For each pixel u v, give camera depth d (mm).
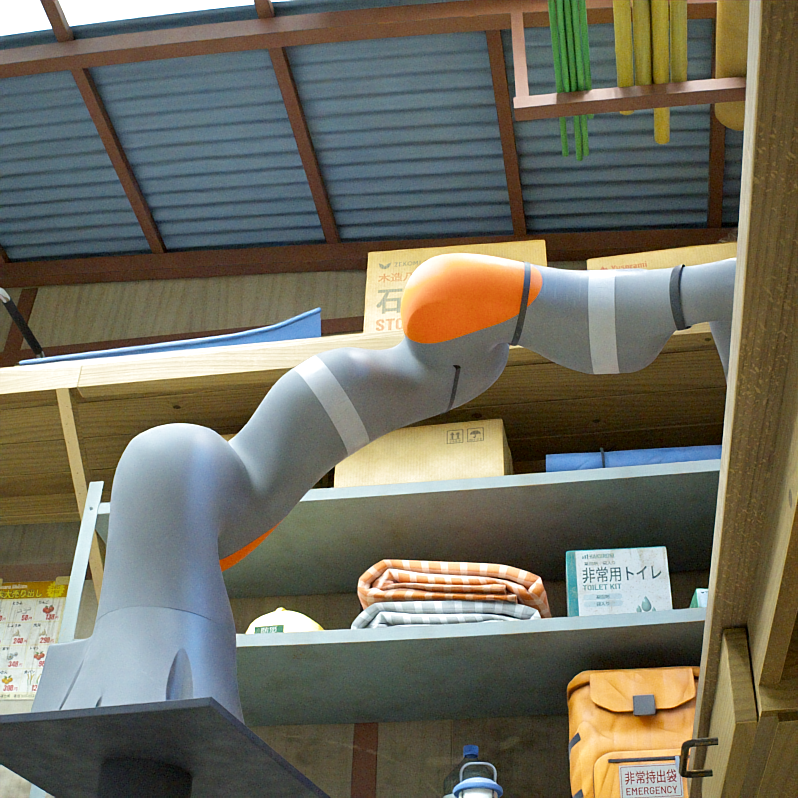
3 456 3200
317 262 3740
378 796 2701
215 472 1425
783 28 573
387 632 2440
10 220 3893
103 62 3163
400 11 3003
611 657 2474
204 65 3290
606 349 1480
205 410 3006
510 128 3322
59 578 3217
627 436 3052
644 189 3509
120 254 3983
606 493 2623
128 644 1280
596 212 3596
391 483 2728
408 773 2725
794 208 671
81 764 1264
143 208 3723
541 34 3107
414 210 3689
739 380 800
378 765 2749
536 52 3158
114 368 2841
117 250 3945
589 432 3049
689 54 3089
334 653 2484
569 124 3346
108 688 1233
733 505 927
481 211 3653
